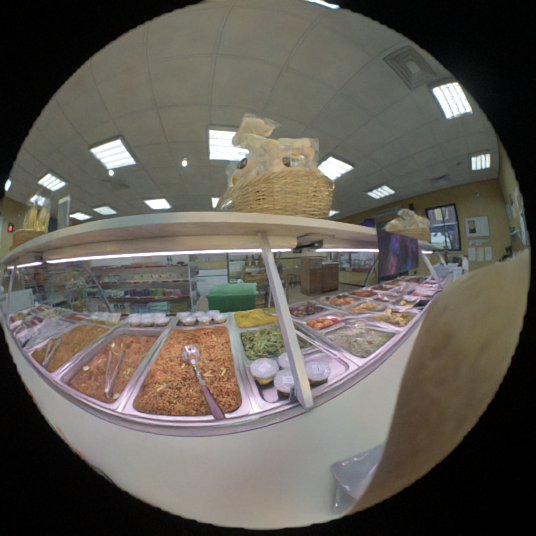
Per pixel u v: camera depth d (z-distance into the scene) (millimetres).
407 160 1373
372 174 2098
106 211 2571
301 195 314
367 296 1019
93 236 217
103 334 415
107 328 489
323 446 91
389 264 451
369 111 820
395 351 256
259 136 321
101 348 342
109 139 793
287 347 241
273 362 412
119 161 1220
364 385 191
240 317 794
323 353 452
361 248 621
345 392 189
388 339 433
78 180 1078
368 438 77
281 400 270
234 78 642
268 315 827
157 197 2792
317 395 198
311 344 516
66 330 283
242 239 434
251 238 442
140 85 380
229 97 863
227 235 420
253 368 355
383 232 438
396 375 179
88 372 184
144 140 1127
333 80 581
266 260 340
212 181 2565
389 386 161
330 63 396
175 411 193
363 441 76
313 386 301
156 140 1210
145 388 237
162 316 706
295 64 484
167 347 465
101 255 305
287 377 311
